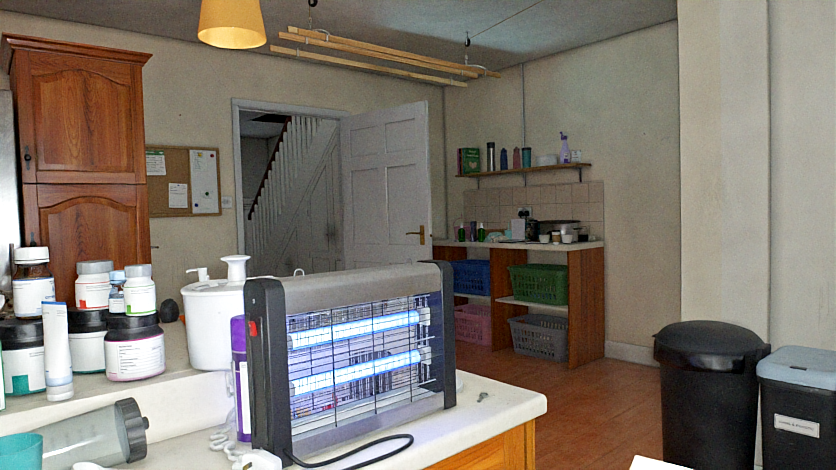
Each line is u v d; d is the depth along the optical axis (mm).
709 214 2125
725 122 2059
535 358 4115
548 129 4380
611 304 4034
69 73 2726
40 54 2635
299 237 5944
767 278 1979
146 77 3512
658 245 3729
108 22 3267
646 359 3826
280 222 6277
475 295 4562
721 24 2046
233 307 902
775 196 1976
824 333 1878
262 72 4051
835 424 1535
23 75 2590
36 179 2640
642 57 3734
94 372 914
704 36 2097
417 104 3958
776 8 1932
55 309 786
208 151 3786
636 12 3398
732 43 2020
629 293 3917
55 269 2702
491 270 4317
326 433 799
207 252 3805
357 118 4372
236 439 854
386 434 865
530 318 4514
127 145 2916
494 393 1044
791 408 1609
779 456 1646
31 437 649
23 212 2622
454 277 5080
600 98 4004
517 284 4211
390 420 880
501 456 976
